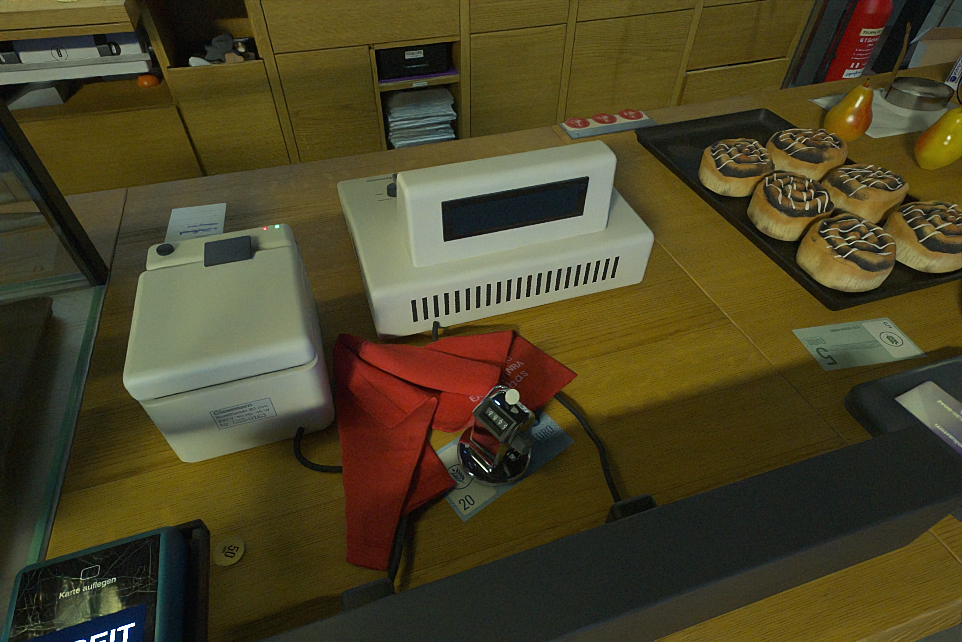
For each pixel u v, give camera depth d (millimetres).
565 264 612
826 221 693
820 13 2396
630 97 2423
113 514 476
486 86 2183
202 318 462
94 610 292
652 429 538
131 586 300
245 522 470
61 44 1724
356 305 662
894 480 390
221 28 2177
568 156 570
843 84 1125
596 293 678
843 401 563
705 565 347
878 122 1003
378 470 486
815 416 550
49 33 1541
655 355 606
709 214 800
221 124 1976
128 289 680
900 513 373
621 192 841
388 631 320
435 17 1955
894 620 420
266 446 523
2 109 547
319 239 755
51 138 1847
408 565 445
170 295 482
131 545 313
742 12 2318
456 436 531
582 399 563
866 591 434
